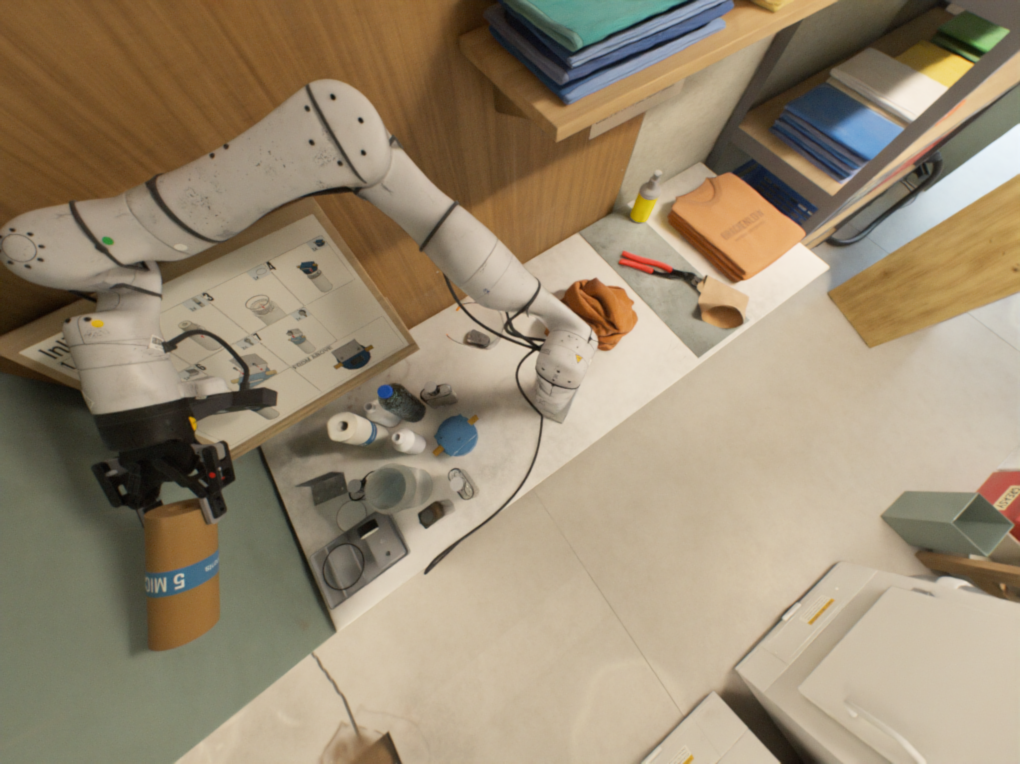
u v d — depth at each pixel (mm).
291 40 361
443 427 792
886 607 1073
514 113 517
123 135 345
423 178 411
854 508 1490
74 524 424
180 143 374
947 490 1514
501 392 855
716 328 913
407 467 791
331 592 701
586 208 968
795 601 1369
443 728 1236
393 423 801
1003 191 1192
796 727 1011
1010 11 576
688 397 1673
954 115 1033
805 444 1589
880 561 1417
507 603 1372
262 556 653
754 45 825
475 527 741
